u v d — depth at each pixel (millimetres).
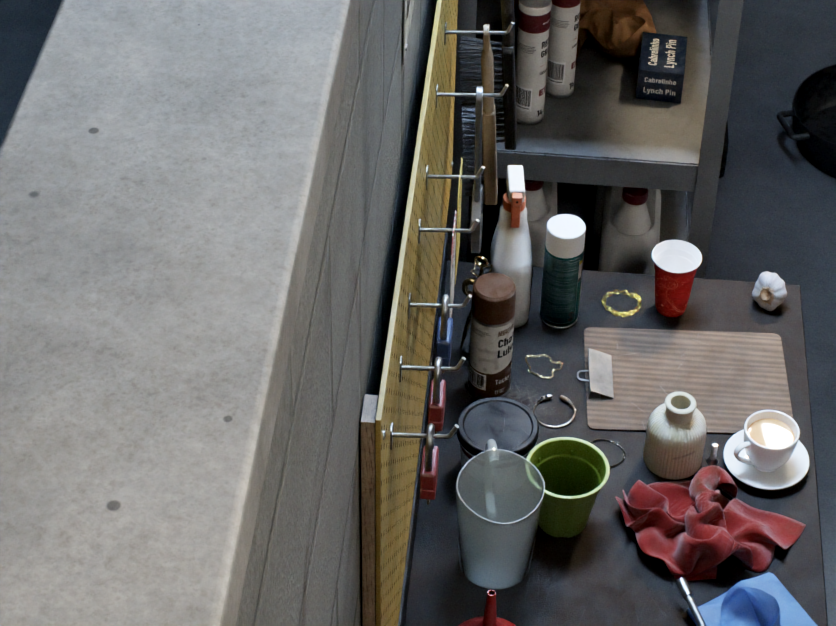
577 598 2679
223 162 1239
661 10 3619
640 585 2699
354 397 1777
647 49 3408
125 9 1371
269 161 1241
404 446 2240
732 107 5072
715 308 3141
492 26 3562
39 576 977
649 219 3471
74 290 1143
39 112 1276
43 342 1108
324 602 1614
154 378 1089
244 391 1083
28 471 1032
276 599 1273
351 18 1406
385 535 2007
